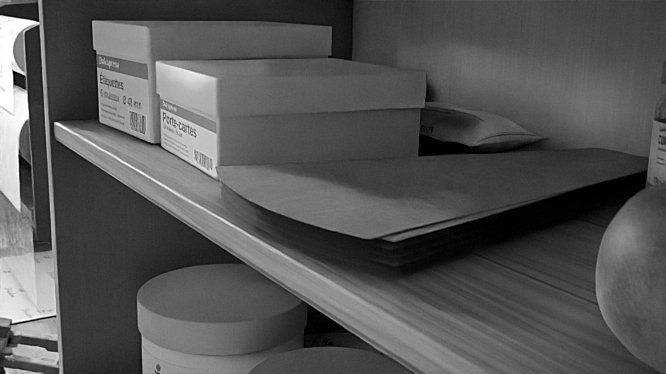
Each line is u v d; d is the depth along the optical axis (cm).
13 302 197.8
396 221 44.3
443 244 44.8
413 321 36.2
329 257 44.8
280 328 84.7
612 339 34.7
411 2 95.9
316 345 101.7
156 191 62.2
